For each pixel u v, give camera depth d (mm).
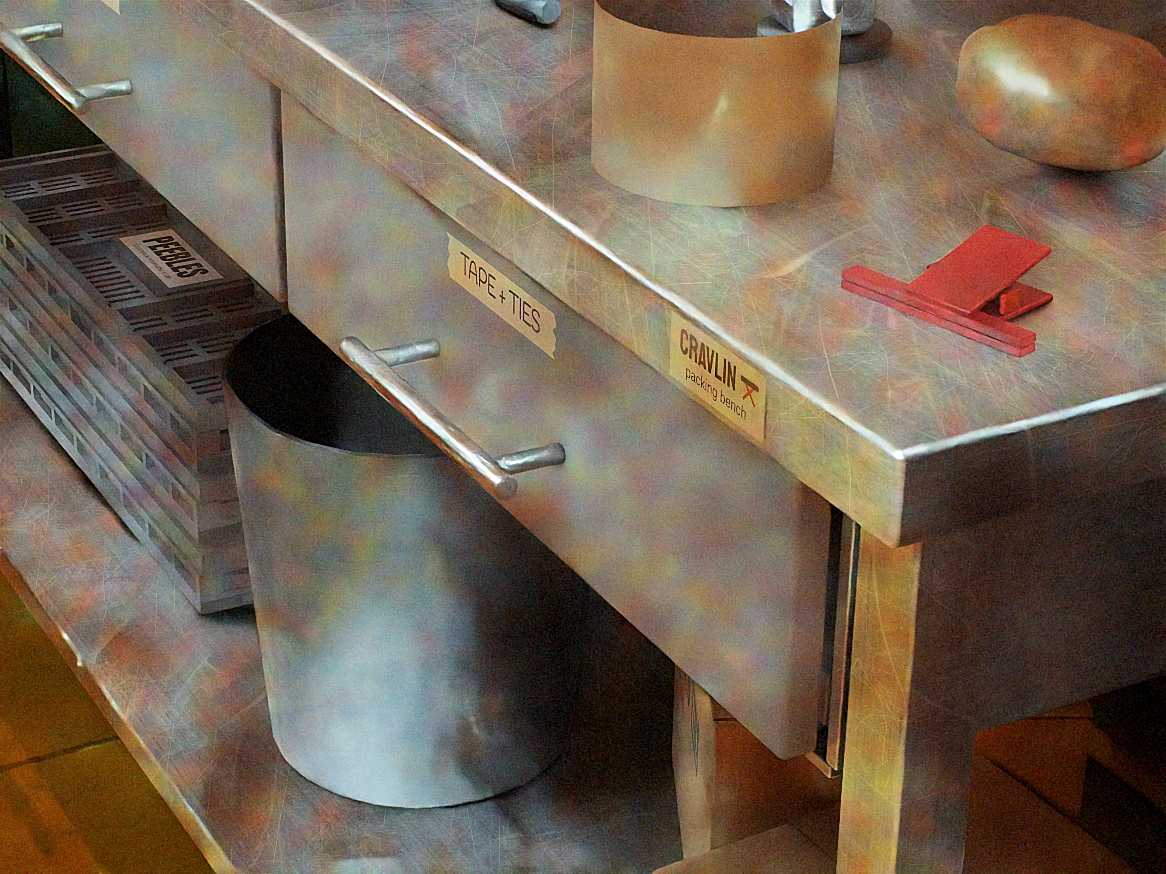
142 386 2173
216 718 2024
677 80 1119
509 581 1839
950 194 1157
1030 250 1047
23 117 2871
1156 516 1116
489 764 1912
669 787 1950
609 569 1185
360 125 1297
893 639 1019
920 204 1146
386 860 1863
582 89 1273
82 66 1719
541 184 1160
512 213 1167
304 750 1931
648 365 1085
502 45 1331
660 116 1129
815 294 1057
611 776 1962
